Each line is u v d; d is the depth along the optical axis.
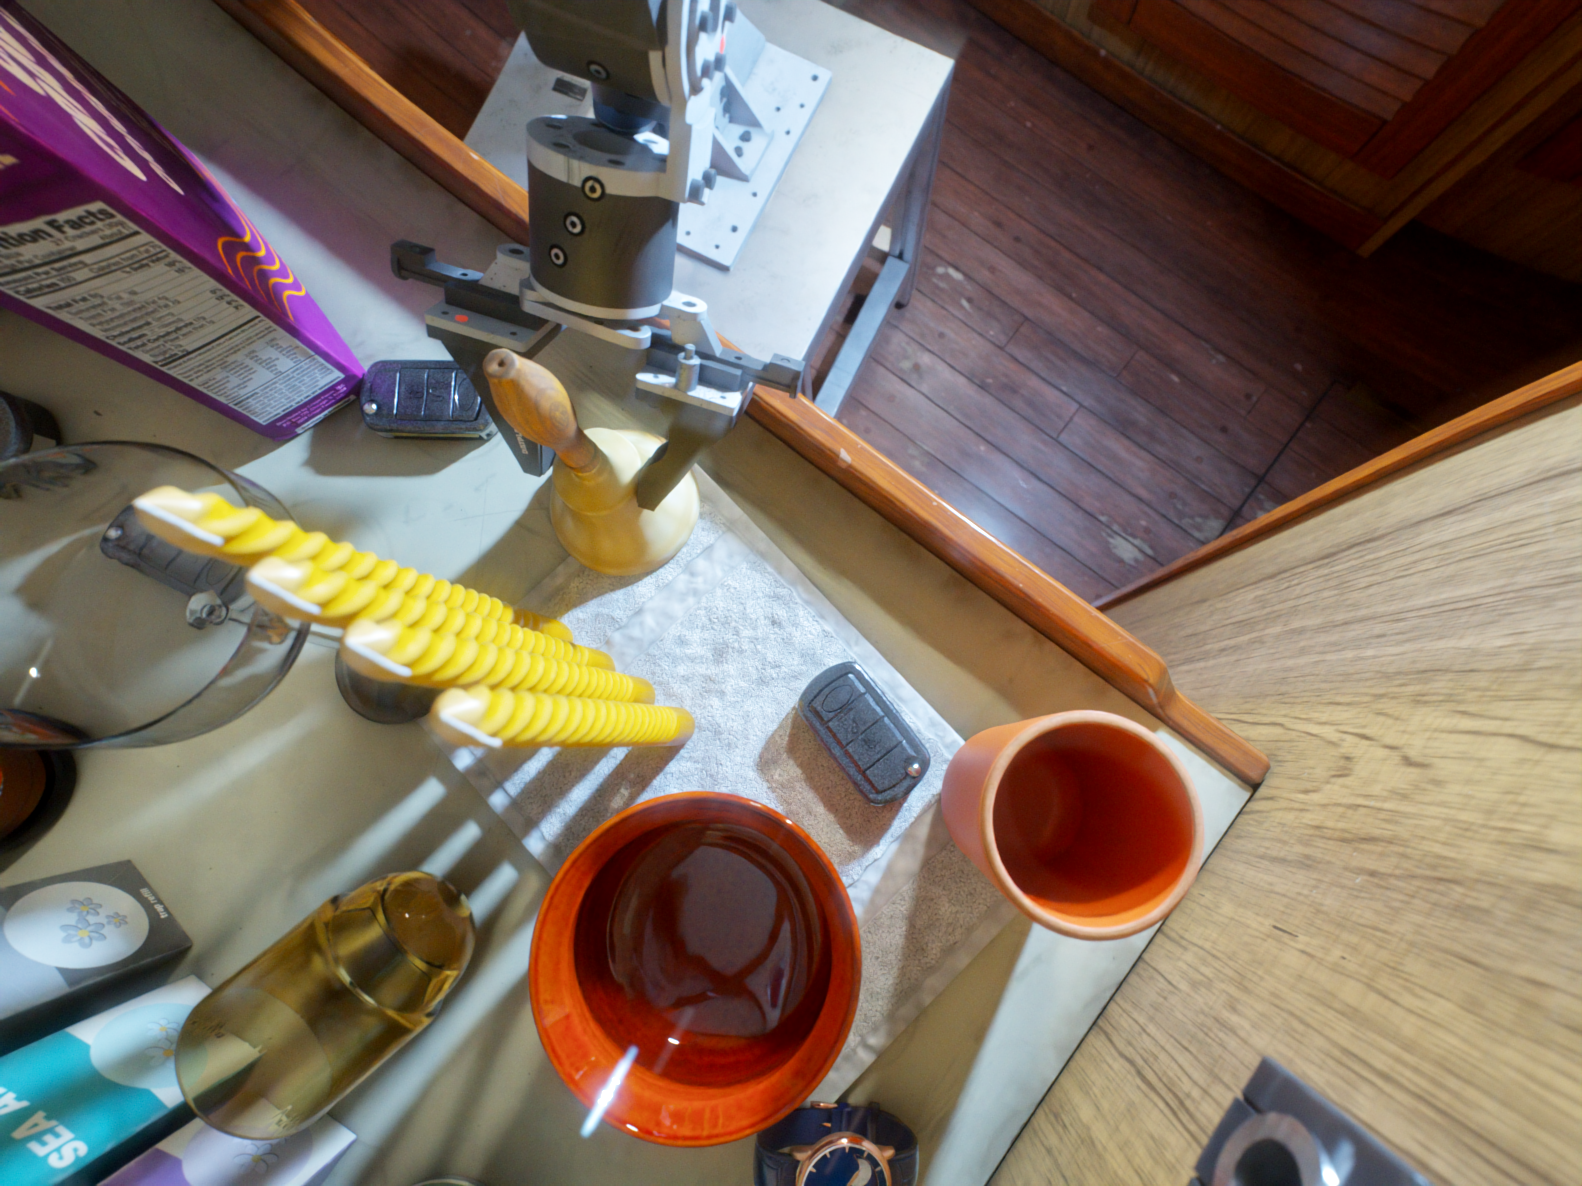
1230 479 1.333
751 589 0.446
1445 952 0.270
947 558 0.443
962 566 0.437
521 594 0.454
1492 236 1.352
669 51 0.264
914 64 0.925
